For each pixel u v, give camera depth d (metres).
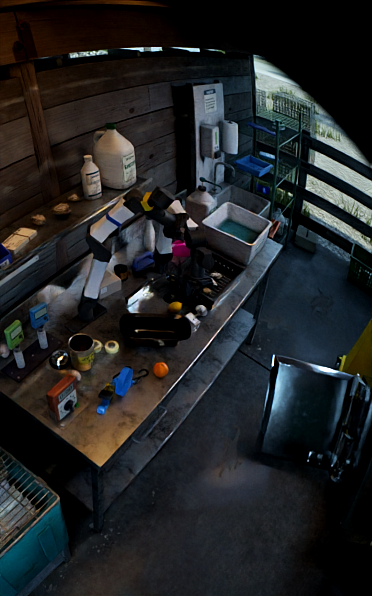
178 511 2.048
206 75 1.634
